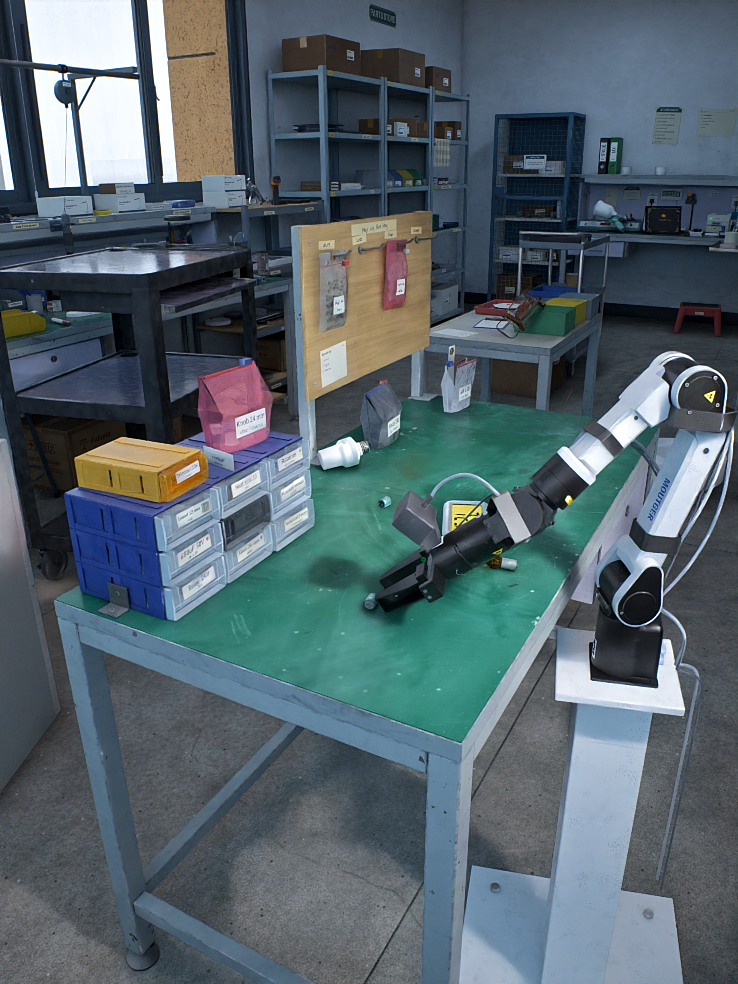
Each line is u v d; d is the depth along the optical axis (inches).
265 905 58.22
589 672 42.06
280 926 56.53
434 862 34.94
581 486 37.27
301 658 37.40
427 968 37.85
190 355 113.29
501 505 37.35
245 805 67.68
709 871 60.37
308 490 50.27
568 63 265.23
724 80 244.63
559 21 261.96
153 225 148.35
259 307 201.50
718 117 249.03
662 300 277.06
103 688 45.14
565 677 41.68
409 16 242.58
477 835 64.34
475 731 33.13
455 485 57.40
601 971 49.05
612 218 257.20
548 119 273.93
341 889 59.53
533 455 63.15
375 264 65.36
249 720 78.28
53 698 77.95
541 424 70.64
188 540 44.20
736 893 58.38
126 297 86.07
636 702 39.62
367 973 53.03
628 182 259.05
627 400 36.88
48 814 66.61
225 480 47.46
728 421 36.03
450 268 266.24
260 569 45.72
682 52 247.59
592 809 44.30
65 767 72.01
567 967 49.59
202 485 41.91
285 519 51.96
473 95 284.43
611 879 45.95
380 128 208.22
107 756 46.41
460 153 294.16
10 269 90.26
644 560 38.84
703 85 247.98
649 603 39.09
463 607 41.58
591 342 132.83
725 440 37.11
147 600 42.35
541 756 73.00
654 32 249.44
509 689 37.28
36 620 74.39
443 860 34.61
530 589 43.26
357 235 61.93
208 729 77.03
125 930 52.45
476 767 71.79
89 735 45.70
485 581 44.15
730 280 264.00
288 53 184.68
